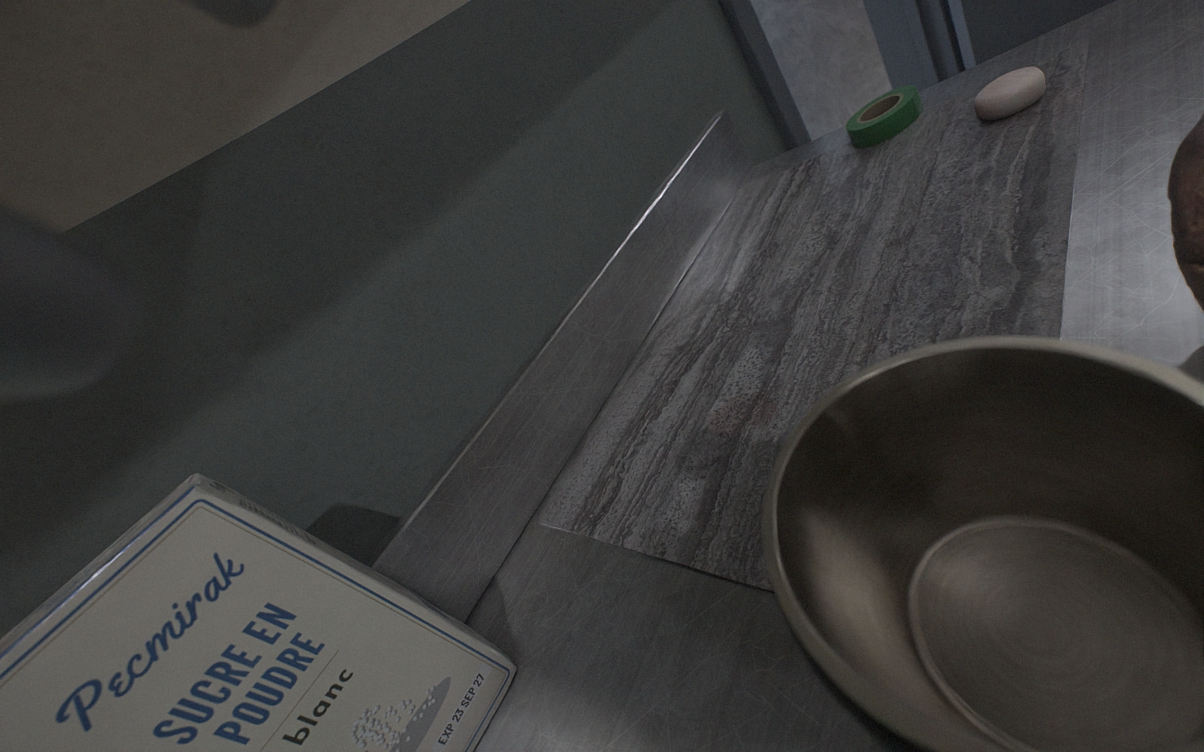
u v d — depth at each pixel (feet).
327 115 1.103
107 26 0.899
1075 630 0.483
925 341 0.918
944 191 1.201
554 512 1.230
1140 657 0.452
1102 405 0.390
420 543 1.101
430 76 1.264
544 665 0.934
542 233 1.450
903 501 0.554
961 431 0.497
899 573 0.573
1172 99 1.004
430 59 1.268
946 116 1.442
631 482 1.133
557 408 1.367
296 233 1.044
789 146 2.442
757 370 1.144
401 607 0.830
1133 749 0.426
